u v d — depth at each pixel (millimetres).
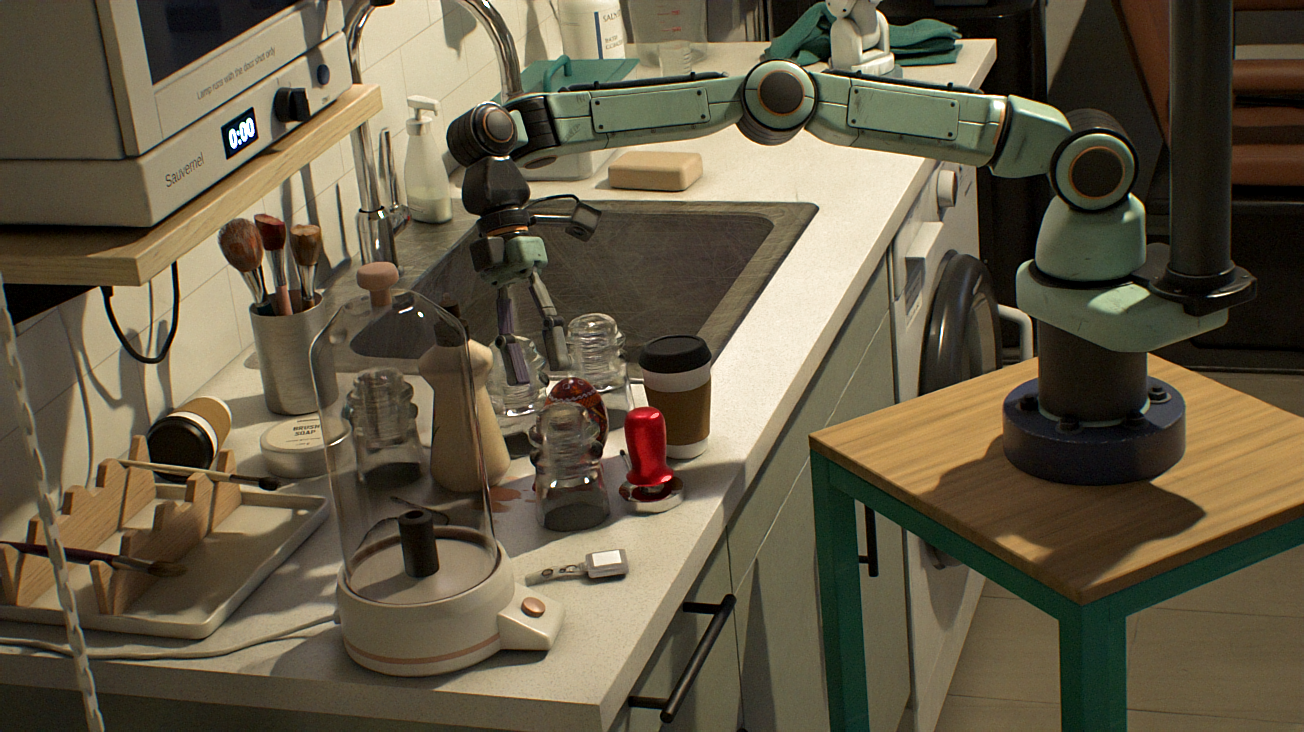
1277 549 1957
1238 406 2144
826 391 2466
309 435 2071
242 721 1749
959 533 1986
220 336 2318
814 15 3176
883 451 2127
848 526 2203
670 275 2681
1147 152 4694
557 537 1893
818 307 2326
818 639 2472
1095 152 1933
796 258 2468
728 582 2109
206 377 2293
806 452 2387
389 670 1694
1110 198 1955
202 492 1938
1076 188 1947
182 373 2247
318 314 2170
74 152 1648
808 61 3195
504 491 1985
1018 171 1957
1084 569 1877
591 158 2842
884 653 2823
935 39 3143
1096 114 1975
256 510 1988
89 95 1623
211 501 1953
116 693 1778
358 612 1688
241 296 2359
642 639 1730
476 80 2955
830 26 3190
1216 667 3264
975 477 2057
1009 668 3316
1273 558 3547
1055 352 2021
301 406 2187
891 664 2868
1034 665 3318
